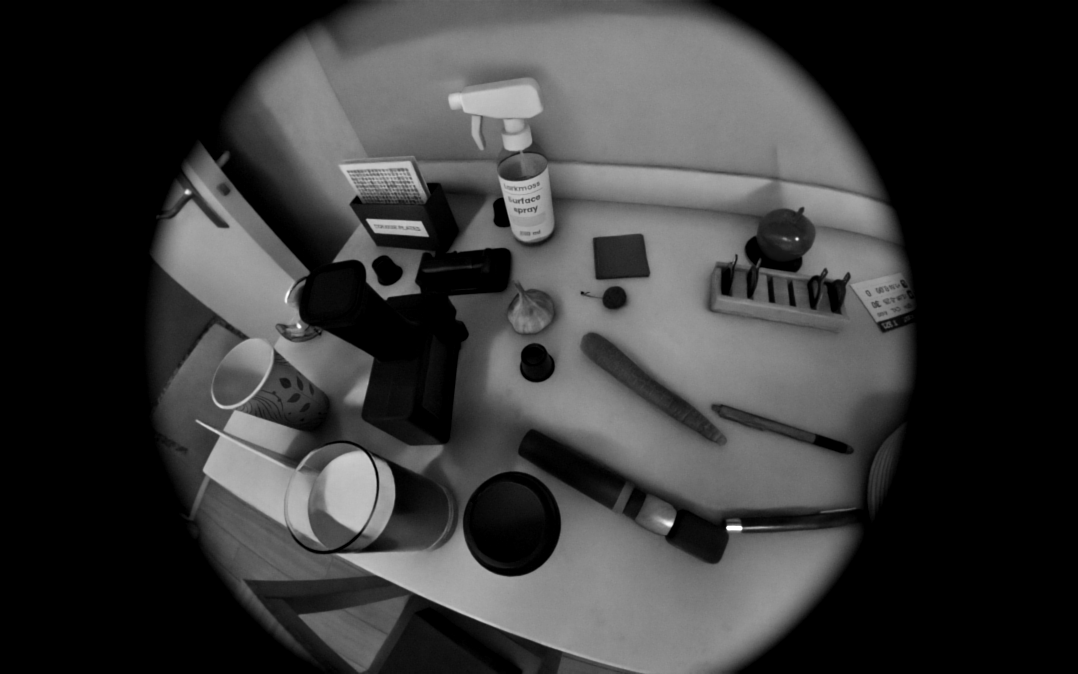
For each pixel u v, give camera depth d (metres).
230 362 0.329
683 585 0.259
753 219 0.453
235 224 0.536
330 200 0.716
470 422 0.364
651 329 0.388
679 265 0.430
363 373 0.419
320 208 0.750
